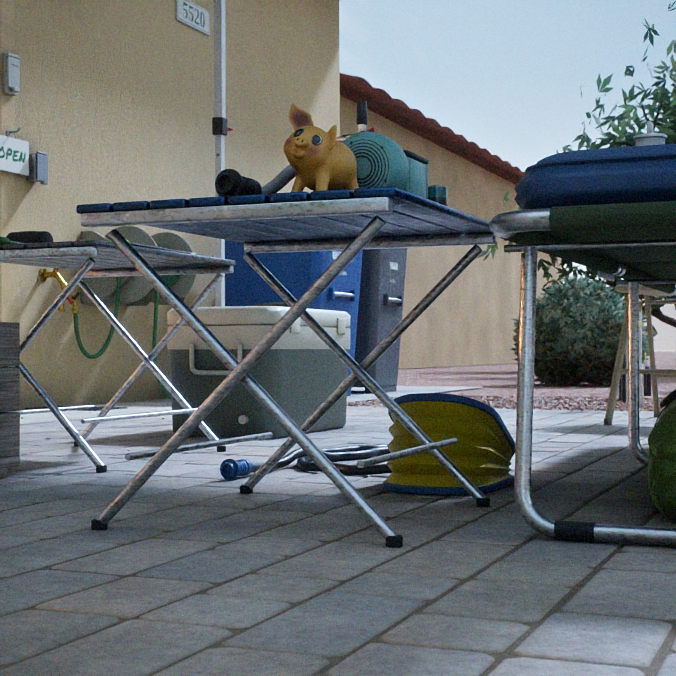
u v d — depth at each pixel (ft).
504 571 4.289
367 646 3.210
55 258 8.697
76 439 7.862
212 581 4.151
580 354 25.831
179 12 19.865
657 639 3.293
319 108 25.379
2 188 15.635
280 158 23.572
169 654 3.133
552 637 3.306
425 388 24.164
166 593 3.917
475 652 3.142
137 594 3.903
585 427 12.242
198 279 20.500
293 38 24.167
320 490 6.772
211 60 20.965
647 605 3.725
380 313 21.487
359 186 5.330
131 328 18.534
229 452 9.264
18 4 15.992
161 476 7.581
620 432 11.438
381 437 10.796
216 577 4.195
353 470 7.542
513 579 4.146
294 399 11.006
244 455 9.085
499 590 3.950
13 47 15.859
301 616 3.573
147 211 5.112
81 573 4.285
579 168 4.983
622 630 3.393
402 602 3.764
